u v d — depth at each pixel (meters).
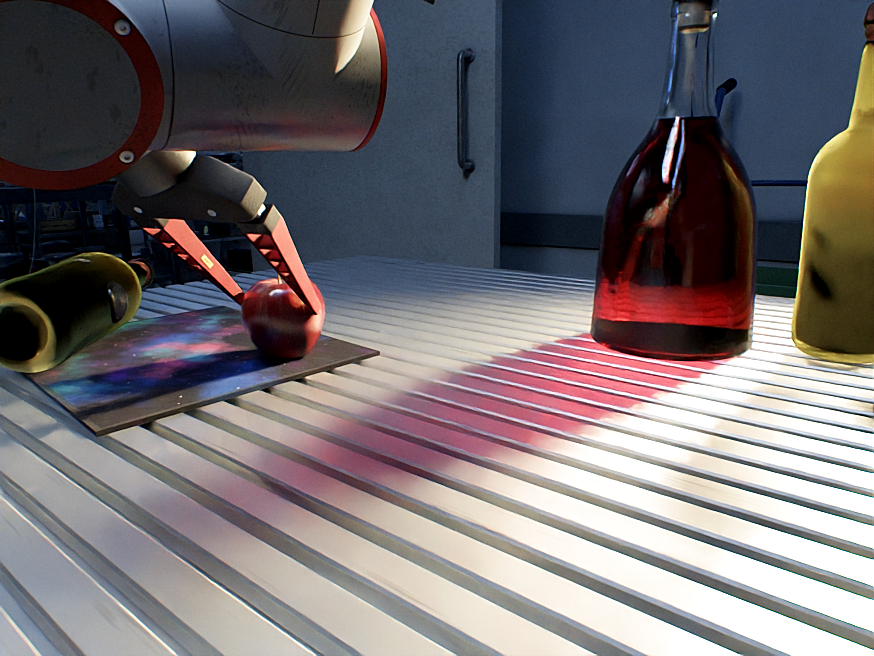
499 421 0.416
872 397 0.447
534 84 2.268
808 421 0.408
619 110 2.101
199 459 0.369
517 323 0.678
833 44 1.708
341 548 0.279
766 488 0.326
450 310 0.753
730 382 0.483
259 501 0.321
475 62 1.605
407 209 1.819
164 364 0.540
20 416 0.440
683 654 0.215
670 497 0.327
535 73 2.257
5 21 0.204
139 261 0.754
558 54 2.189
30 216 6.546
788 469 0.346
